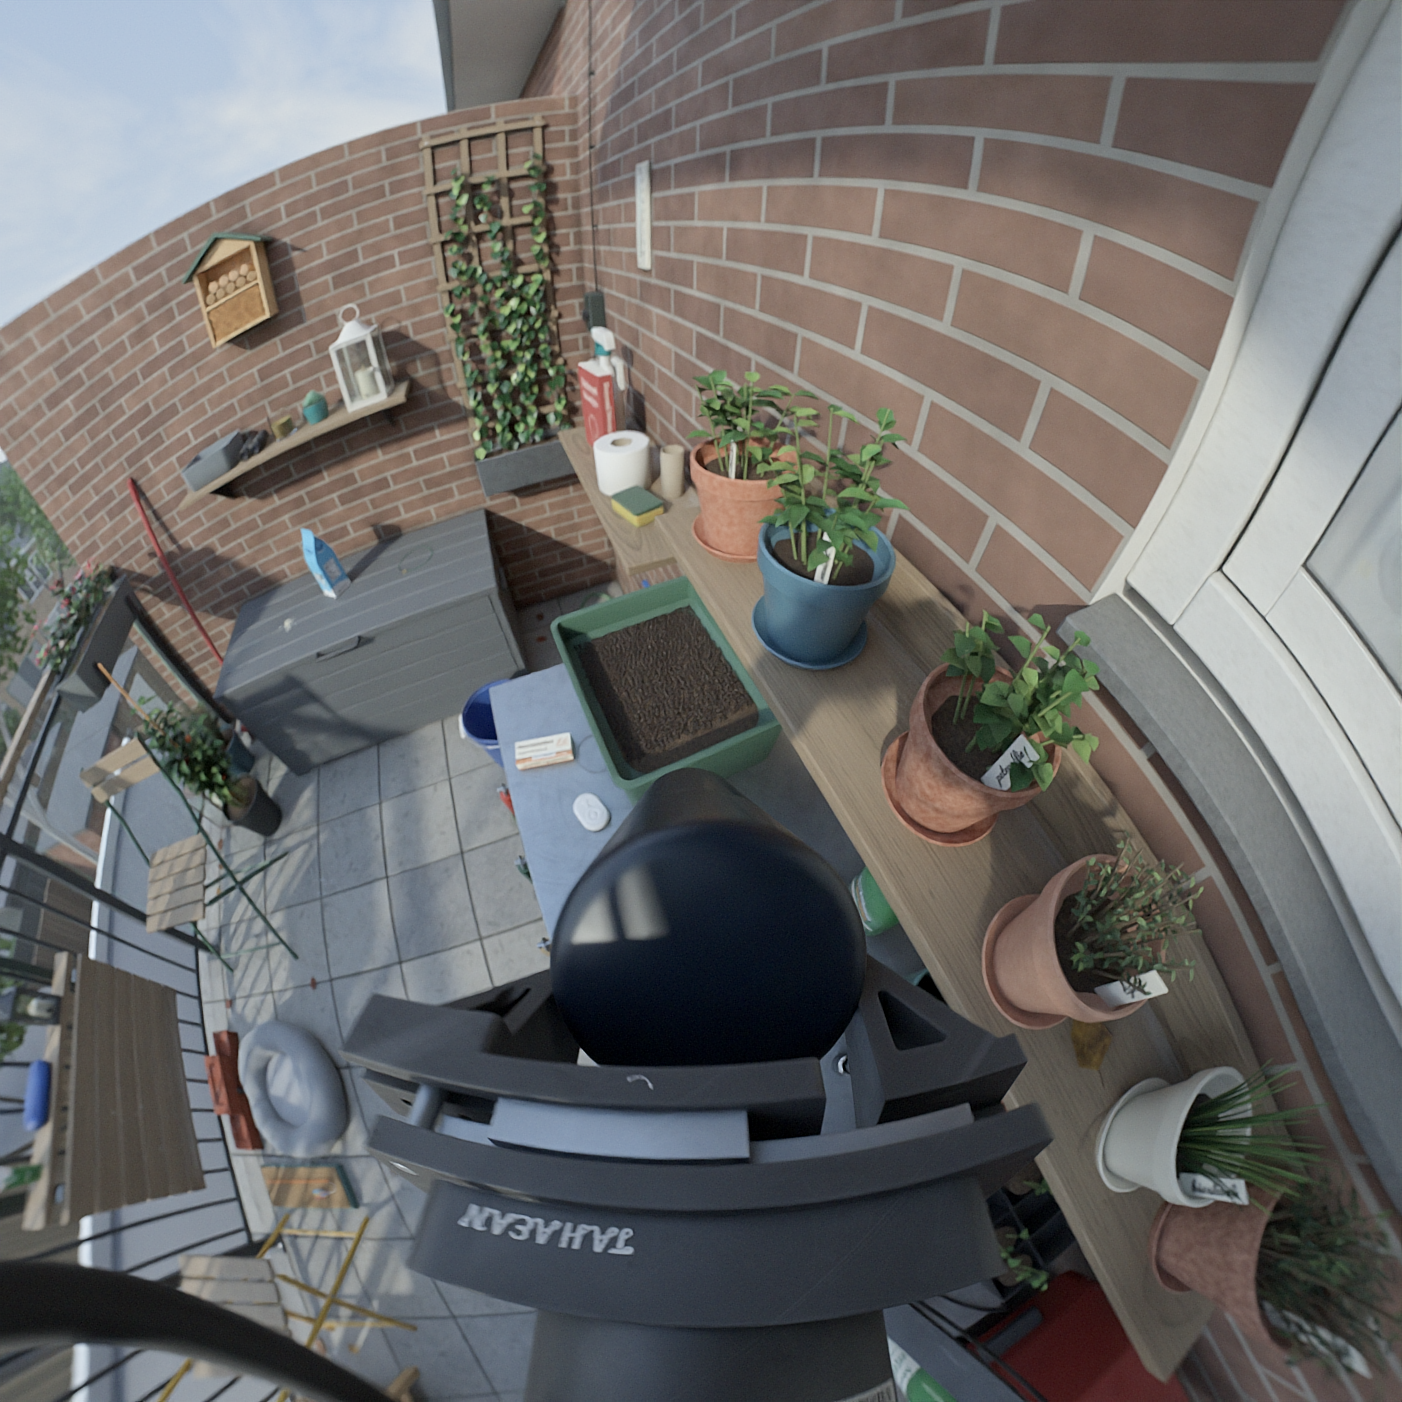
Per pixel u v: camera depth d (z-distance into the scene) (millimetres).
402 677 1503
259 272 627
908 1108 74
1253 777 208
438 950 1251
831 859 638
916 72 163
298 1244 474
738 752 644
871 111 227
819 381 500
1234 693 230
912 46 143
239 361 822
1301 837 183
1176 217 105
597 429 1021
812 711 444
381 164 625
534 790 686
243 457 957
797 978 95
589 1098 58
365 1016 67
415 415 1318
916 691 462
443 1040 65
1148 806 286
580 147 830
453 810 1541
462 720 1481
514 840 1493
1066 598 321
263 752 1608
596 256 1043
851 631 442
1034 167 161
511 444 1510
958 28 106
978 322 289
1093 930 227
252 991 1019
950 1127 52
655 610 790
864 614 428
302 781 1550
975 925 324
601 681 697
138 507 831
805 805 687
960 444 364
